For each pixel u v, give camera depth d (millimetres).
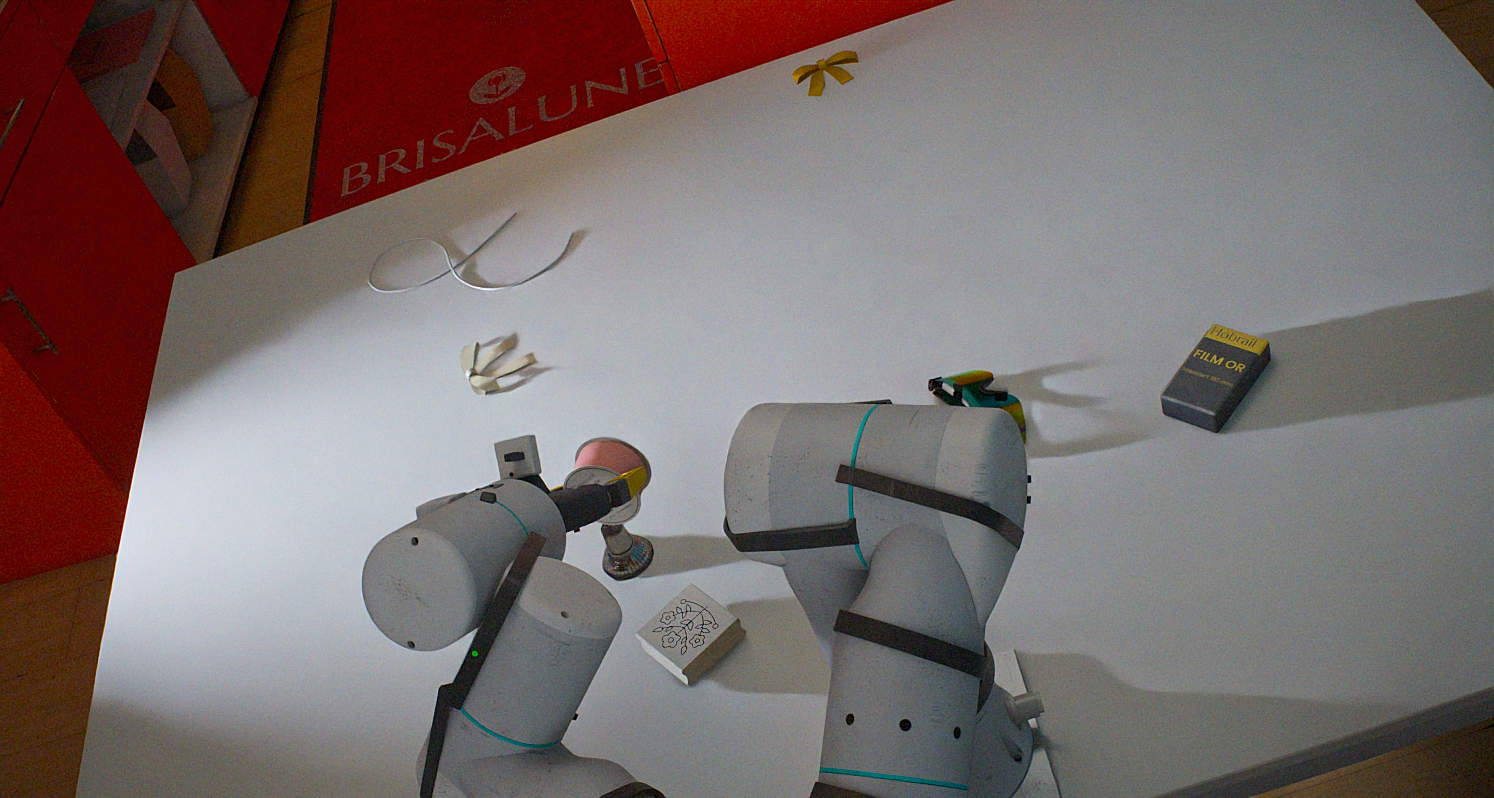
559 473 1860
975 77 2151
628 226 2152
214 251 3873
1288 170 1842
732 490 1168
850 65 2260
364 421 2037
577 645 1238
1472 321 1603
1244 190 1841
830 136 2156
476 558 1251
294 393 2124
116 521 3149
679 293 2021
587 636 1238
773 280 1983
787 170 2132
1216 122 1940
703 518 1743
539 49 4086
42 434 2977
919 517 1110
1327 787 2095
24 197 3003
